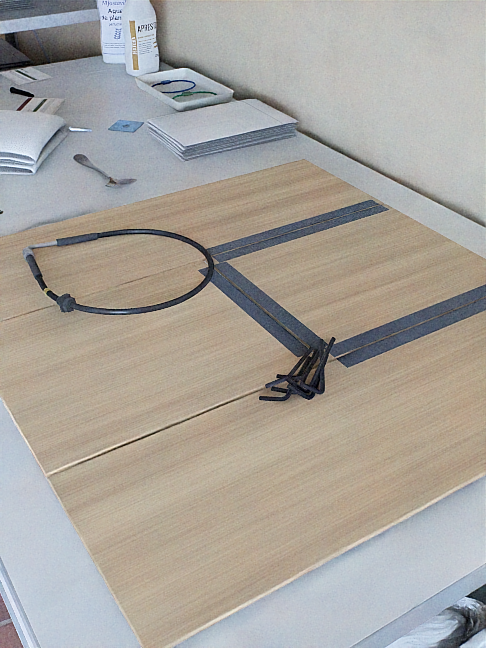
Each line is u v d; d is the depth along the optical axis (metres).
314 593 0.563
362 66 1.208
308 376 0.755
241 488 0.632
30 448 0.673
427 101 1.111
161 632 0.522
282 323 0.832
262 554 0.576
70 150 1.286
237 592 0.549
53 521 0.621
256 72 1.472
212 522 0.602
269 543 0.585
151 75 1.575
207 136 1.253
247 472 0.647
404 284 0.898
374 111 1.216
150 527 0.598
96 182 1.176
